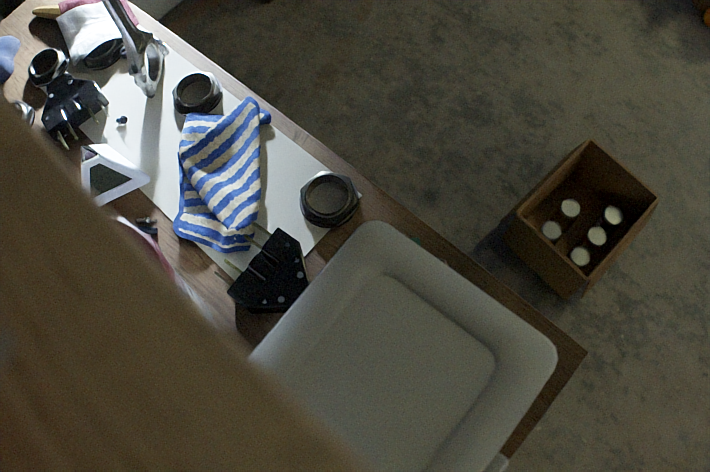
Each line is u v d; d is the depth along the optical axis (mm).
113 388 124
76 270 135
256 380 122
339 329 442
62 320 131
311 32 1966
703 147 1690
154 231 707
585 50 1861
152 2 1919
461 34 1917
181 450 118
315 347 438
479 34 1912
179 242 708
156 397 122
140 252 136
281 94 1872
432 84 1844
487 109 1794
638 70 1817
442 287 446
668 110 1750
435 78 1852
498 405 408
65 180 146
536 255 1459
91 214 141
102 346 128
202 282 685
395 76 1866
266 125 762
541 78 1826
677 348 1463
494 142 1746
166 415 121
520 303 647
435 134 1771
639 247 1583
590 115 1761
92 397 123
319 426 119
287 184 725
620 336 1492
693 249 1566
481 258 1609
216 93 773
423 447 404
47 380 125
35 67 838
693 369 1437
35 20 890
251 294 641
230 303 673
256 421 119
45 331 130
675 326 1487
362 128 1798
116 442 119
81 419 121
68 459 118
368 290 452
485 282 660
